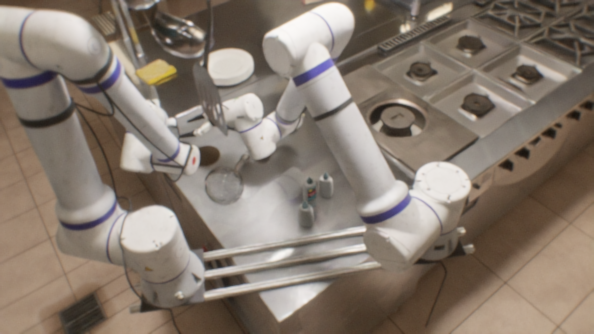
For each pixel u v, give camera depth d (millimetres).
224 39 2505
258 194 1709
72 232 1214
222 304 2342
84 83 951
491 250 2516
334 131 1158
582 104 2200
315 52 1111
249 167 1809
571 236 2562
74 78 938
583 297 2302
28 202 2872
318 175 1767
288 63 1100
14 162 3133
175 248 1248
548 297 2309
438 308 2288
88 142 3253
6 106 3586
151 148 1279
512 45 2389
